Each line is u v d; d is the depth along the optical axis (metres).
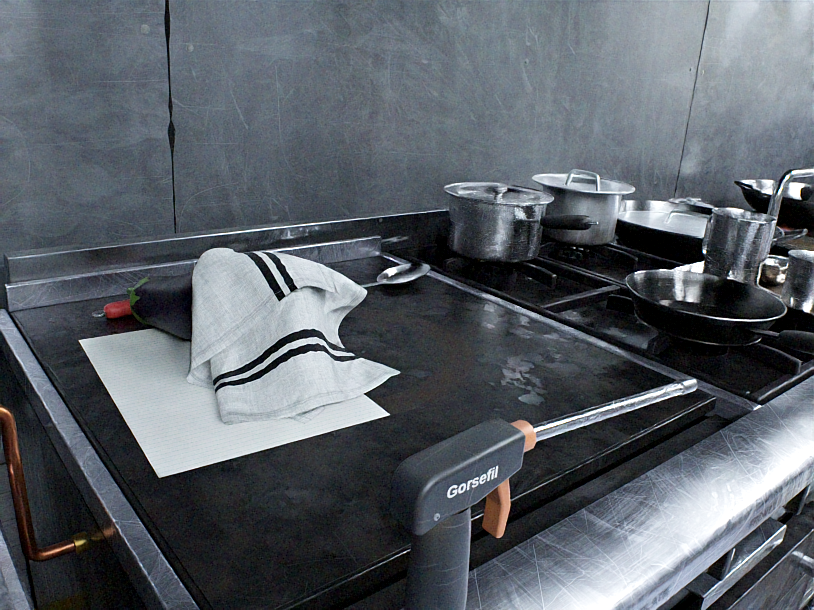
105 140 1.029
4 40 0.904
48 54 0.943
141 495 0.555
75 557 0.690
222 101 1.126
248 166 1.193
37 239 1.010
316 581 0.479
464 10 1.384
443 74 1.402
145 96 1.046
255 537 0.518
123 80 1.018
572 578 0.497
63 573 0.782
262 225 1.148
